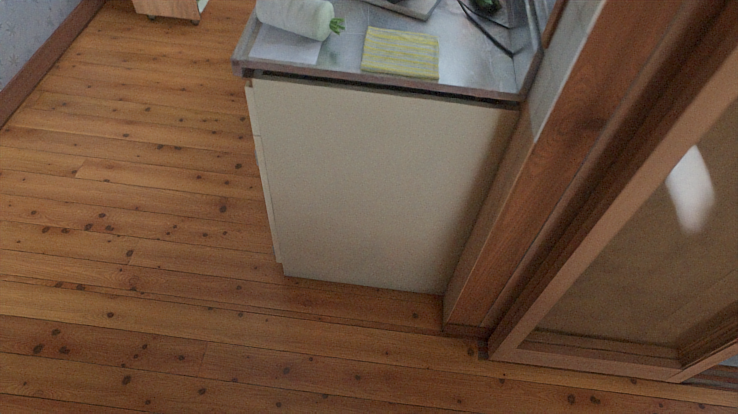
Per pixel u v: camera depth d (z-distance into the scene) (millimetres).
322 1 860
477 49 932
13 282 1431
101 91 1951
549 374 1381
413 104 898
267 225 1618
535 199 903
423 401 1312
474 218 1165
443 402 1314
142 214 1608
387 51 898
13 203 1598
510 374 1373
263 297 1461
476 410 1307
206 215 1625
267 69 866
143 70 2047
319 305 1459
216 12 2343
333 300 1472
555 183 861
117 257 1506
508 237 1013
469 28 974
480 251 1072
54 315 1380
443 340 1421
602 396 1354
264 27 923
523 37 862
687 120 623
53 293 1419
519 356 1348
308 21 860
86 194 1641
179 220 1605
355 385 1324
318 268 1450
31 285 1429
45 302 1401
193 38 2206
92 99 1920
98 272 1470
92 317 1384
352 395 1308
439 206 1141
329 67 857
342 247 1337
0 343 1321
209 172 1737
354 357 1371
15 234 1528
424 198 1123
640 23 601
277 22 889
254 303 1447
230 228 1601
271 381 1314
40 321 1366
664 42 619
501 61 914
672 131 640
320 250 1363
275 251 1398
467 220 1175
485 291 1215
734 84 572
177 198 1658
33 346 1323
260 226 1614
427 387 1335
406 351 1393
